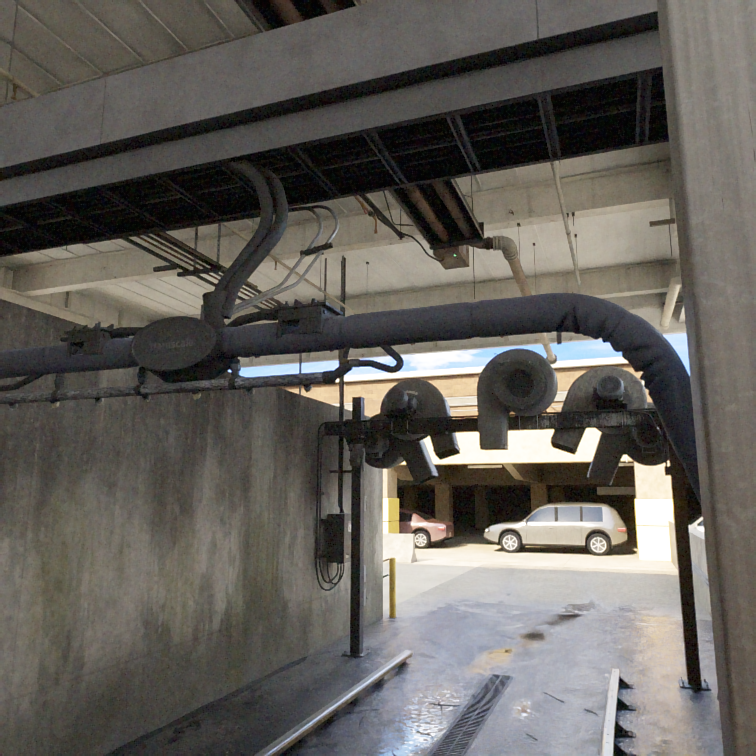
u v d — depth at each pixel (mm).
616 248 8720
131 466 5127
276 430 7324
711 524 674
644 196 6513
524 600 11876
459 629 9254
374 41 2236
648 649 8059
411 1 2211
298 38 2357
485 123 2286
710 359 687
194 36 4723
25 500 4201
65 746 4372
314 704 5891
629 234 8256
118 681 4855
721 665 670
